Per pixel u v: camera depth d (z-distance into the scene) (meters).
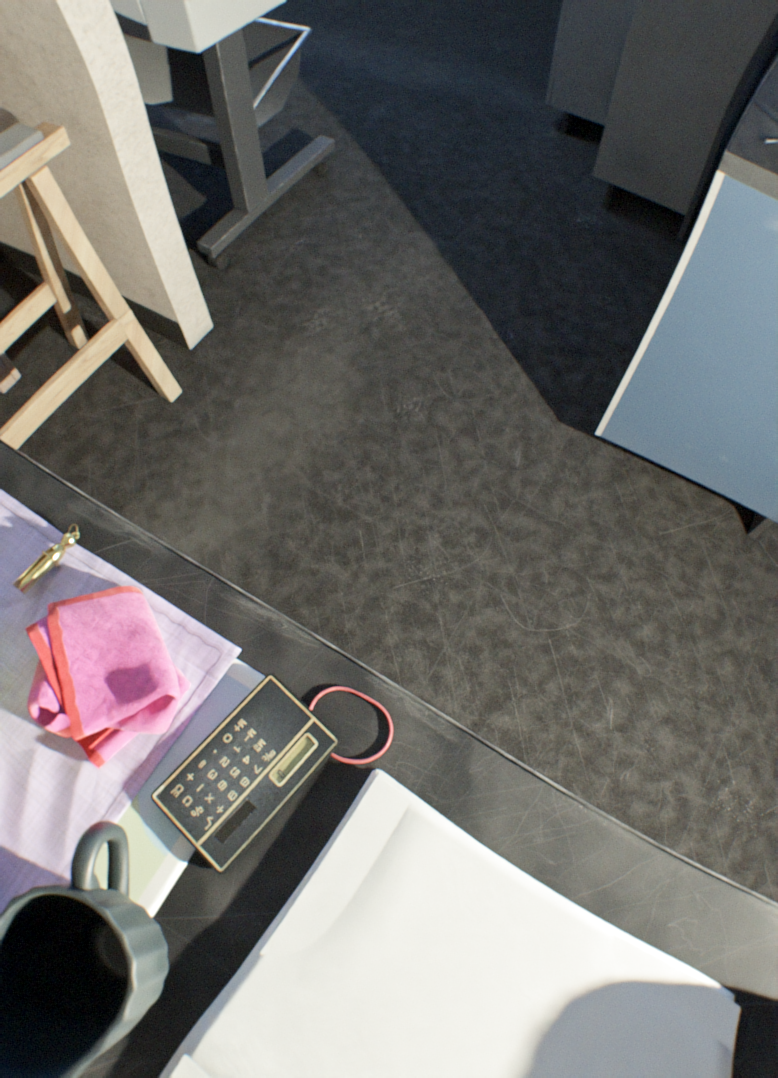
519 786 0.409
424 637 1.386
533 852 0.391
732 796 1.240
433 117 2.243
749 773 1.259
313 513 1.521
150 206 1.359
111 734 0.412
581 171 2.104
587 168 2.114
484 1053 0.330
